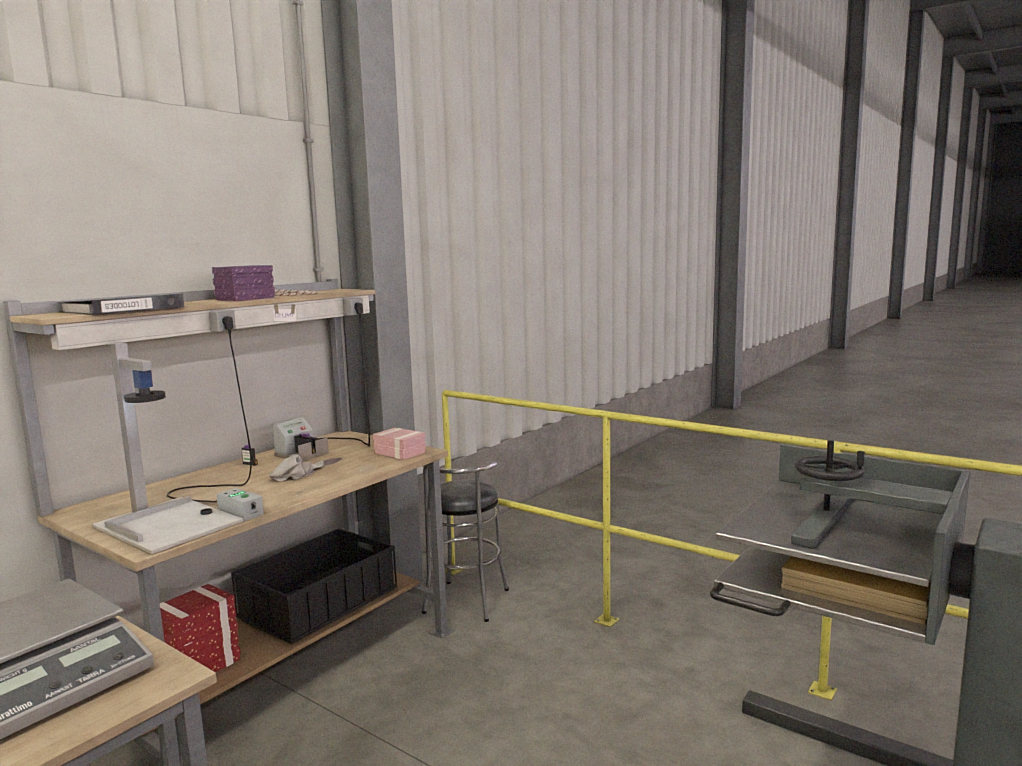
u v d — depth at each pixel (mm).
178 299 2632
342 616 3172
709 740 2669
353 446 3402
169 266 2946
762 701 2790
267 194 3275
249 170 3192
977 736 1838
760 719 2778
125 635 1719
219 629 2790
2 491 2543
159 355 2947
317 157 3473
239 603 3175
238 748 2692
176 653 1761
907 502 1891
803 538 1888
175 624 2641
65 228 2626
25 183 2512
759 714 2774
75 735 1470
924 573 1727
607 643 3330
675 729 2734
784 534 1975
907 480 2195
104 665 1628
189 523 2454
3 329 2500
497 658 3232
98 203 2707
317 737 2741
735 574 2049
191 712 1669
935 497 1888
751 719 2780
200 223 3034
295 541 3582
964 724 1852
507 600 3755
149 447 2949
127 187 2785
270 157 3270
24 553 2618
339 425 3676
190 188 2985
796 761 2551
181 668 1697
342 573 3149
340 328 3595
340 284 3657
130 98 2767
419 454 3244
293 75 3368
